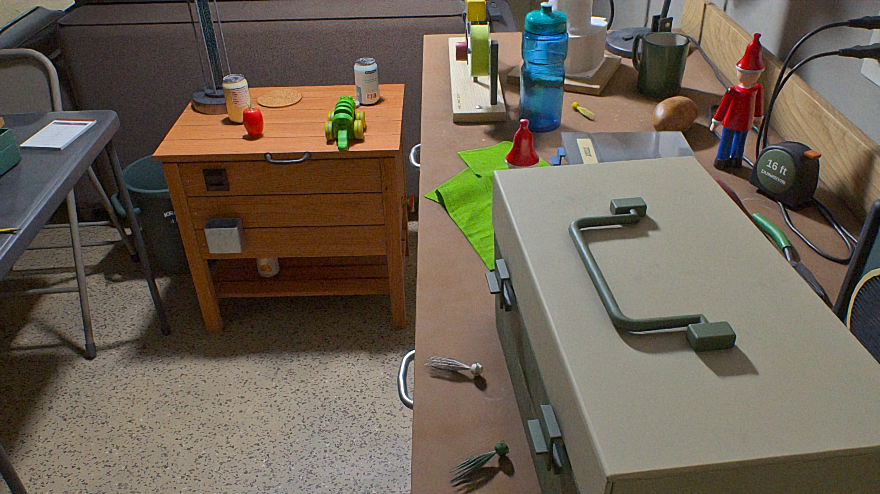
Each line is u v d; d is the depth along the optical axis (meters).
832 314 0.499
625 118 1.221
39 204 1.409
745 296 0.518
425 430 0.663
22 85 1.958
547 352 0.514
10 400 1.947
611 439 0.413
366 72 1.973
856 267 0.683
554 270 0.550
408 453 1.766
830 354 0.466
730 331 0.469
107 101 2.344
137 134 2.411
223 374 2.011
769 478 0.407
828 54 0.933
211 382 1.986
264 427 1.847
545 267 0.553
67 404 1.930
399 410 1.884
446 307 0.811
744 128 1.014
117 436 1.833
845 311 0.709
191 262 2.009
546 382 0.526
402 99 2.068
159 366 2.044
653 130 1.180
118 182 1.858
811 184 0.950
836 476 0.413
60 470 1.748
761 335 0.483
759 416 0.424
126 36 2.229
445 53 1.513
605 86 1.342
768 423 0.420
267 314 2.226
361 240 1.976
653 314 0.504
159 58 2.266
